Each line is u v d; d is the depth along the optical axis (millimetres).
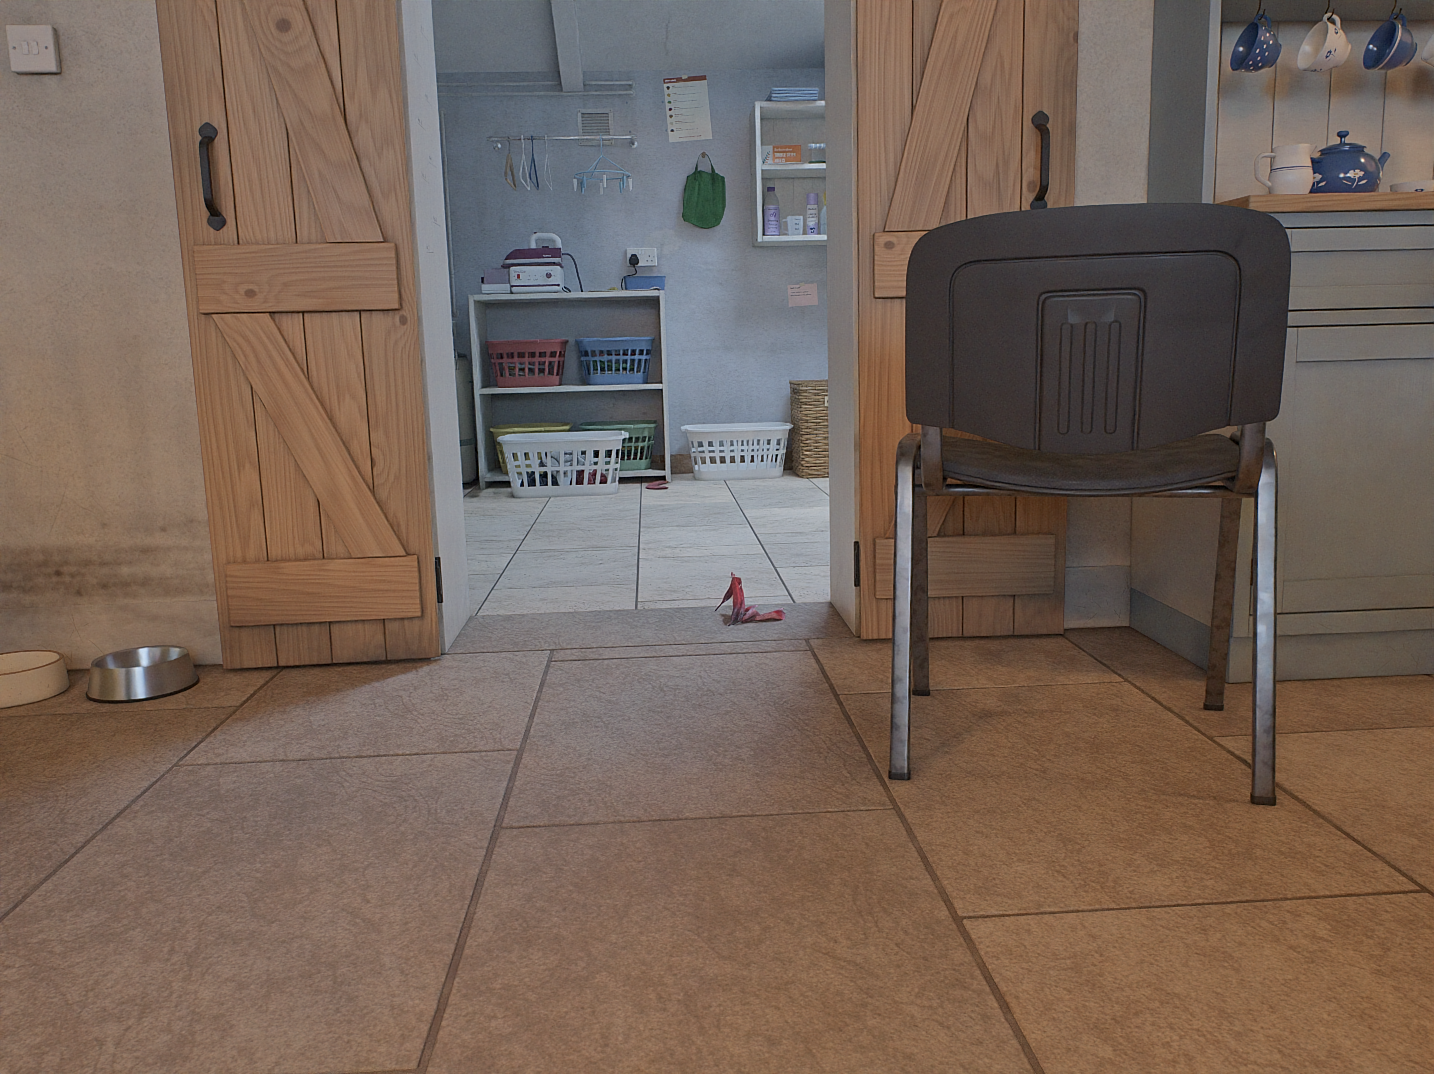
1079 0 2336
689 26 5198
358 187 2221
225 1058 1067
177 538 2396
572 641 2546
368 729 1988
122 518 2381
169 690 2217
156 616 2406
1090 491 1593
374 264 2245
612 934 1274
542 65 5409
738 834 1524
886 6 2251
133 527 2386
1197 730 1884
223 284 2219
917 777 1707
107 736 1987
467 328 5621
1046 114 2286
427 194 2450
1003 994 1140
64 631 2399
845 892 1356
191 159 2196
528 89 5459
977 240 1469
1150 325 1448
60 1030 1118
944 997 1135
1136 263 1424
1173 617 2331
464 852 1491
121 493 2373
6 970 1231
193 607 2408
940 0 2250
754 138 5334
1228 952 1204
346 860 1477
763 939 1255
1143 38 2357
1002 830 1516
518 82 5423
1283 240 1402
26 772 1824
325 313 2270
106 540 2386
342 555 2351
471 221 5540
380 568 2343
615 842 1510
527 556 3602
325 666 2396
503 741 1910
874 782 1692
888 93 2278
